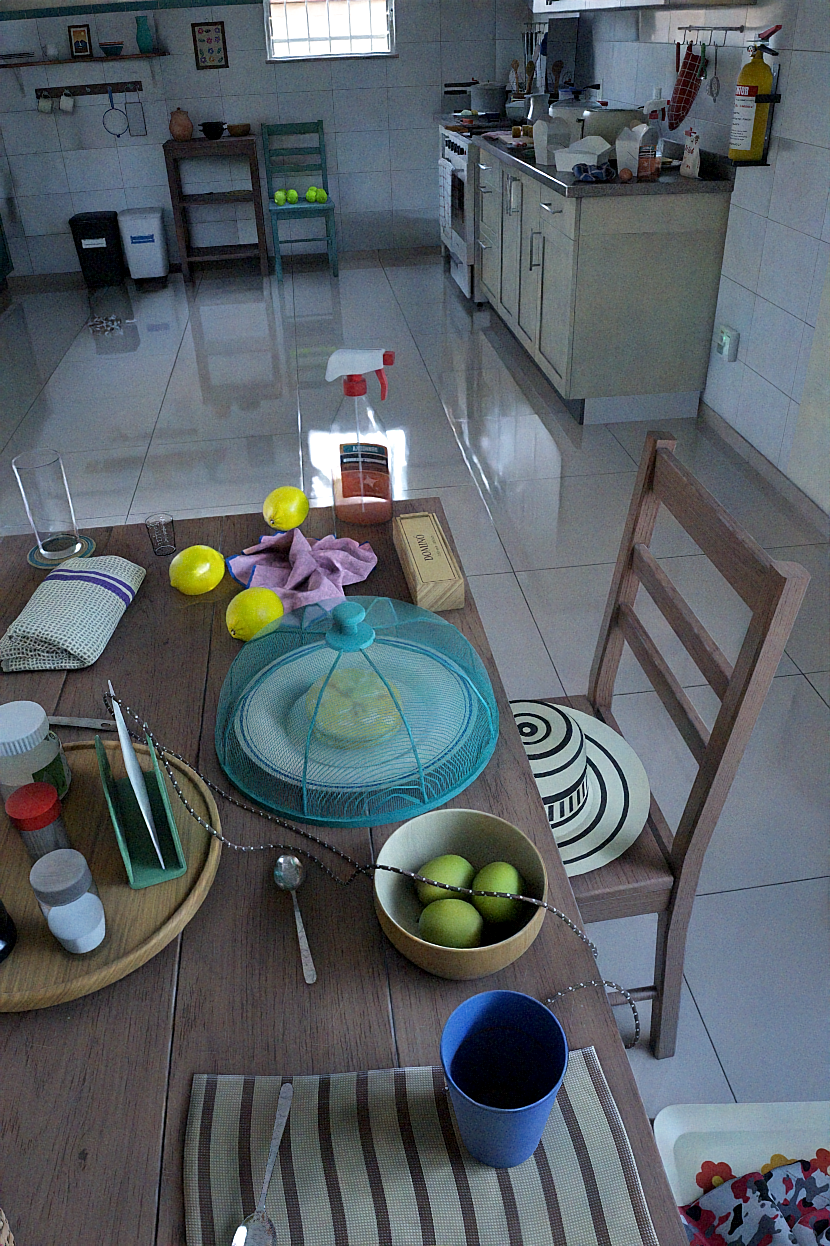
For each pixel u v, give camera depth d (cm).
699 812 108.9
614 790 128.7
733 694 100.6
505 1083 62.5
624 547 131.1
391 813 85.2
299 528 135.1
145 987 71.2
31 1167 59.4
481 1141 55.7
